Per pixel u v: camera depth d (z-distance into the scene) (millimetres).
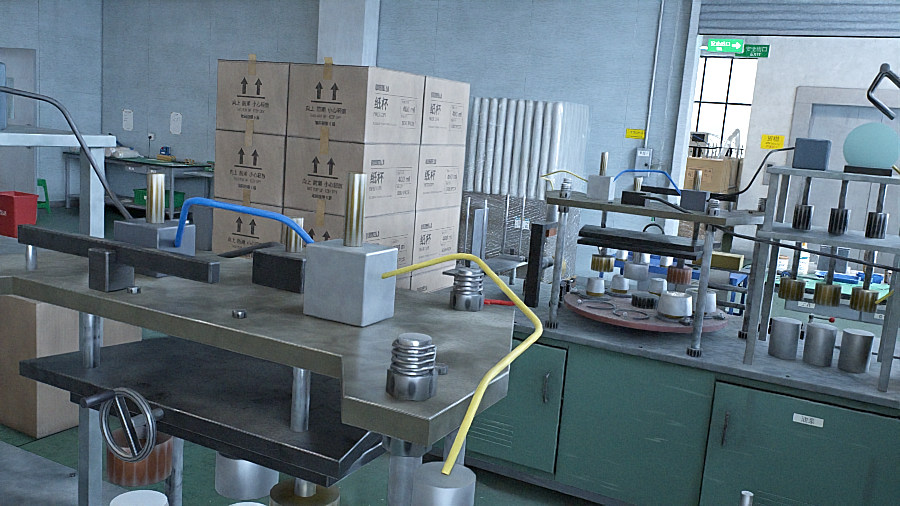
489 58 8929
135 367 1252
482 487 3690
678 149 7991
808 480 2984
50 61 11073
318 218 3858
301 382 1038
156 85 11336
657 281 3803
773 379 3000
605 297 3702
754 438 3058
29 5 10693
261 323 1052
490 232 7986
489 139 7914
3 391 3939
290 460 1008
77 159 11666
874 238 3086
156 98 11363
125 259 1145
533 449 3498
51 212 10988
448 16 9107
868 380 3036
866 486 2894
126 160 10757
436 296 1295
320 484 1054
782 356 3247
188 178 11245
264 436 1027
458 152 4540
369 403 794
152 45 11287
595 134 8461
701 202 3226
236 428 1047
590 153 8509
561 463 3463
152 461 1274
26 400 3850
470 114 9112
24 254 1372
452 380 881
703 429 3162
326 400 1173
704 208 3224
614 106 8335
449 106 4370
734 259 3832
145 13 11283
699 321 3158
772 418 3019
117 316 1114
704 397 3147
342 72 3705
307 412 1052
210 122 10942
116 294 1146
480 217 4032
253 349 1004
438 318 1152
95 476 1638
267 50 10356
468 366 936
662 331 3291
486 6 8879
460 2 9020
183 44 11016
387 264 1102
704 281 3132
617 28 8234
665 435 3236
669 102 8072
